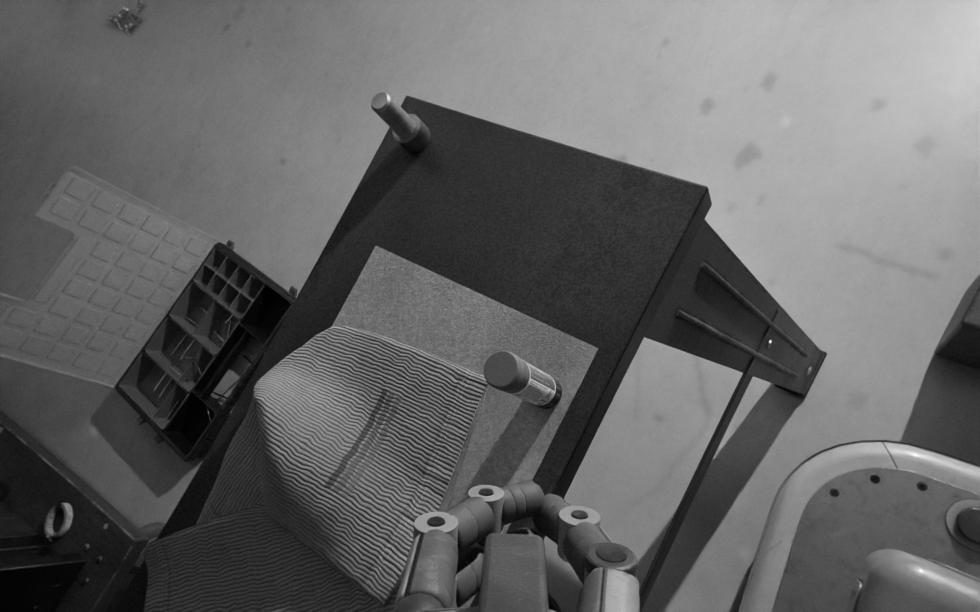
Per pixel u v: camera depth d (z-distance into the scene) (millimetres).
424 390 549
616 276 516
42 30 2085
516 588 138
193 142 1706
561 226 548
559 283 534
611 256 522
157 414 1437
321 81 1588
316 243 1457
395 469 539
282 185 1546
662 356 1088
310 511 537
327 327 615
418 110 644
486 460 514
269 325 1440
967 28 1051
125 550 1220
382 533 515
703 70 1202
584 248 534
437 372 549
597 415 505
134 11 1944
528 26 1388
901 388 949
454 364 547
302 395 565
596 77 1288
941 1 1077
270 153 1590
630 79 1257
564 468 491
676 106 1203
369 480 538
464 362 545
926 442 921
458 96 1412
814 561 720
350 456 548
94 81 1928
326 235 1452
